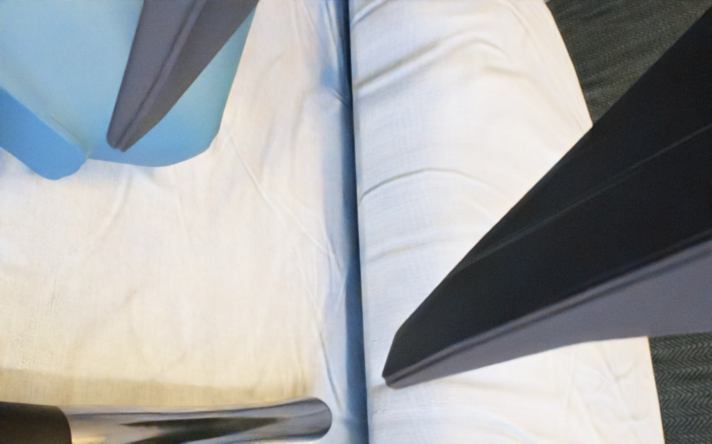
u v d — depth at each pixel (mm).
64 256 222
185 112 227
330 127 417
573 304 67
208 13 65
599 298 65
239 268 301
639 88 89
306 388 320
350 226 405
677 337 623
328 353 345
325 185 391
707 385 595
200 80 234
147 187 264
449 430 278
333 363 347
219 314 281
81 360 217
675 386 613
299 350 324
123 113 74
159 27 64
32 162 200
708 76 77
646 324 65
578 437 308
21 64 179
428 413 286
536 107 378
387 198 347
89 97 196
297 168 369
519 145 355
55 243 220
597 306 65
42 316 209
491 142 346
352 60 417
